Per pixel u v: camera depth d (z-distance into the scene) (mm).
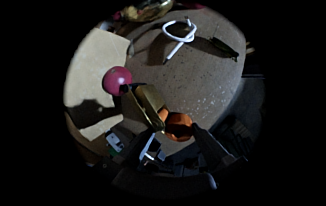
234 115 688
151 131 96
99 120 113
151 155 294
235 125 521
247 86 423
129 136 294
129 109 190
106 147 512
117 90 98
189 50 83
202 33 57
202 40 65
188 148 1351
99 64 69
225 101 84
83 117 55
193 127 95
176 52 92
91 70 56
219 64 70
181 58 93
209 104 100
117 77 87
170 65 104
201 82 95
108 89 87
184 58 91
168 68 108
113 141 461
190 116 122
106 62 85
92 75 64
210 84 89
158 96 115
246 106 506
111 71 78
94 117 94
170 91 121
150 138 90
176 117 109
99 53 54
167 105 133
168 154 211
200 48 74
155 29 81
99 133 112
